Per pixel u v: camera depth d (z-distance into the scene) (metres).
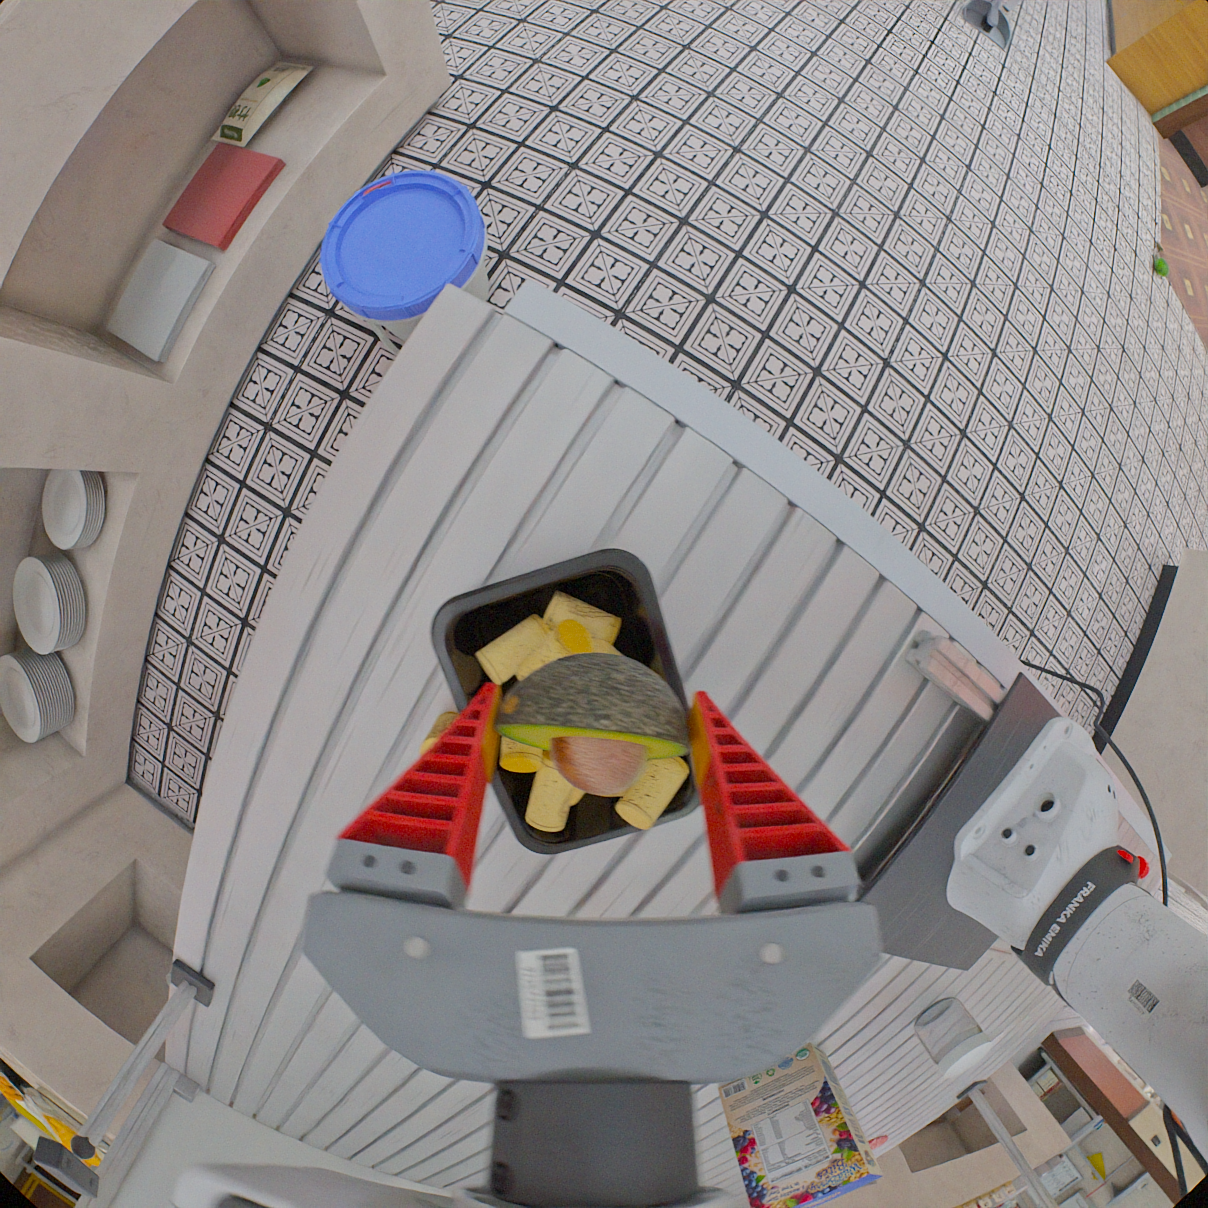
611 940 0.106
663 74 0.883
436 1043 0.079
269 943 0.359
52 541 0.663
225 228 0.647
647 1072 0.077
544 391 0.306
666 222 0.962
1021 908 0.268
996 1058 0.536
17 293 0.419
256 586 1.019
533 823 0.276
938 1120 1.298
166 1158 0.254
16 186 0.201
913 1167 1.027
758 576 0.334
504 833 0.351
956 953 0.382
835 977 0.094
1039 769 0.334
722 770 0.164
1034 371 1.073
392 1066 0.398
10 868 0.524
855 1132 0.298
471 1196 0.052
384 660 0.325
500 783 0.281
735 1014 0.088
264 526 1.001
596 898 0.366
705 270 0.986
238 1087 0.423
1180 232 1.014
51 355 0.406
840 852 0.131
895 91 0.908
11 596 0.695
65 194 0.394
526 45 0.841
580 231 0.954
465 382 0.301
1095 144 0.938
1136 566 1.210
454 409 0.304
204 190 0.622
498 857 0.354
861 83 0.902
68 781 0.749
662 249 0.972
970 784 0.339
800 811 0.149
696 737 0.193
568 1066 0.078
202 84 0.487
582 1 0.815
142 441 0.701
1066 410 1.098
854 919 0.109
